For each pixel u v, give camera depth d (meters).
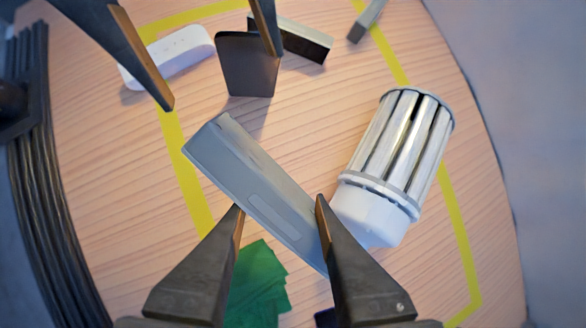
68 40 0.351
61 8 0.061
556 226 0.348
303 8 0.434
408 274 0.398
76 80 0.347
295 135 0.397
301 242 0.166
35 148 0.294
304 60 0.418
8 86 0.247
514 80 0.367
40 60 0.313
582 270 0.287
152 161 0.356
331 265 0.126
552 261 0.359
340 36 0.437
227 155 0.141
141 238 0.338
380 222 0.267
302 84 0.411
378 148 0.299
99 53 0.360
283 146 0.392
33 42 0.309
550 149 0.333
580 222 0.291
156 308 0.079
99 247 0.323
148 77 0.094
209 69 0.389
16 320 0.897
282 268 0.354
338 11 0.446
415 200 0.277
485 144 0.466
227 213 0.149
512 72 0.365
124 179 0.345
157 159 0.358
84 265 0.306
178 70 0.375
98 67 0.357
